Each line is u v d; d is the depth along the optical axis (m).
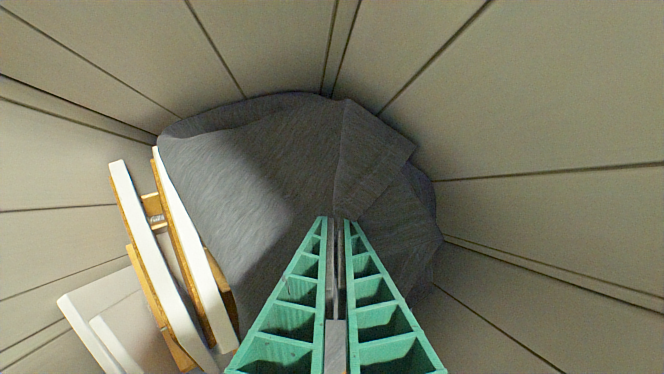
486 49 0.065
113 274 0.194
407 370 0.066
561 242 0.089
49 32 0.070
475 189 0.118
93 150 0.145
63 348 0.141
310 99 0.152
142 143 0.190
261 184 0.141
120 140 0.165
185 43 0.098
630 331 0.072
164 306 0.126
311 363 0.061
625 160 0.052
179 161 0.140
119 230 0.196
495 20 0.057
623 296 0.076
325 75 0.155
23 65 0.081
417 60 0.091
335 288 0.136
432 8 0.070
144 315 0.181
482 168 0.103
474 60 0.071
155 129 0.190
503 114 0.075
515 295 0.125
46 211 0.123
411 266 0.130
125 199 0.150
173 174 0.140
